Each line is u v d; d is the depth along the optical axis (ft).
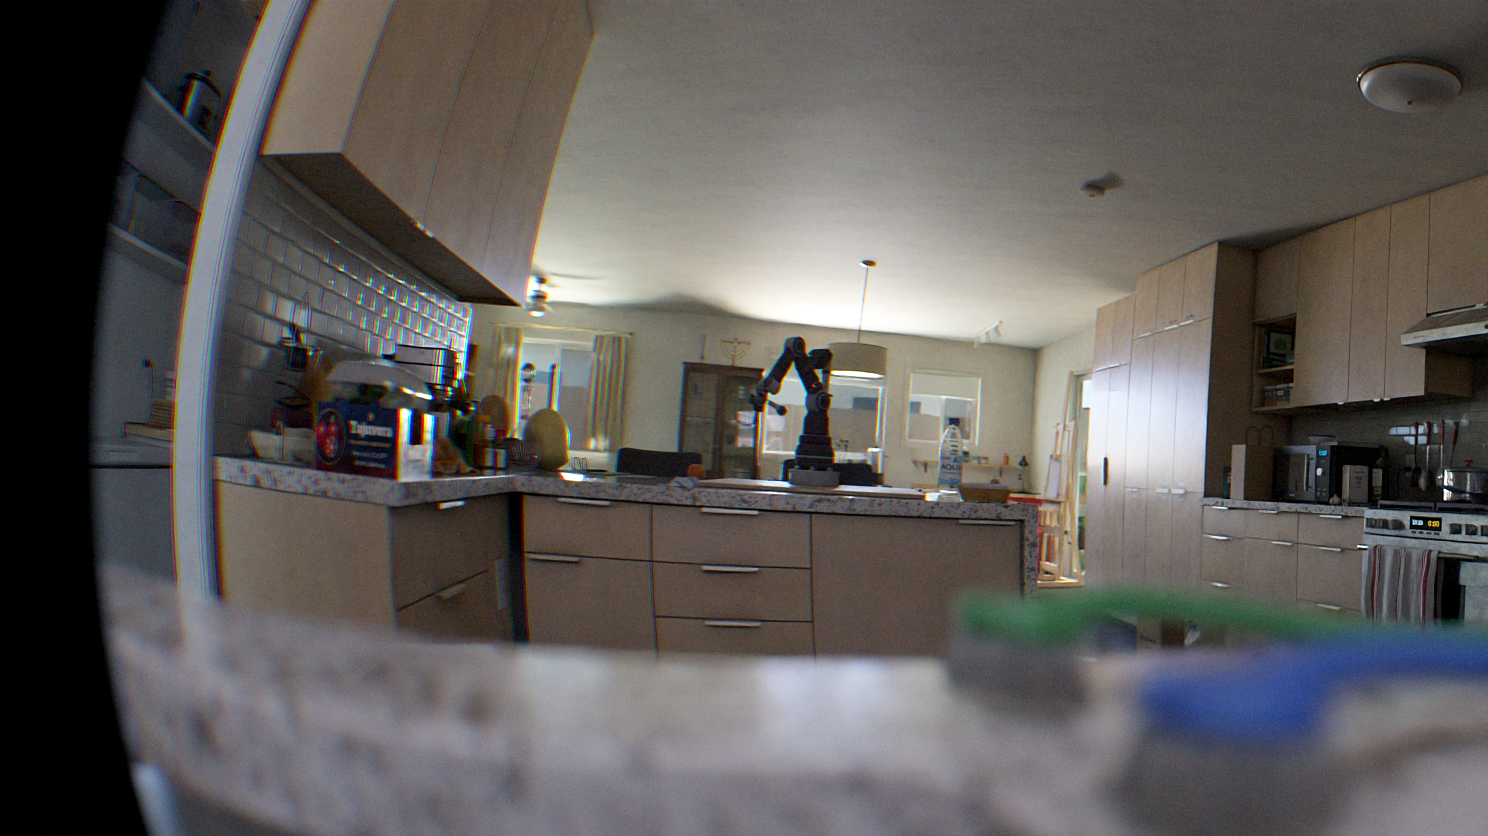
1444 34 8.370
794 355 6.627
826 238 14.663
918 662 6.332
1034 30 7.868
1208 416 16.174
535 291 13.738
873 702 0.734
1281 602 14.011
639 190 10.150
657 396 19.912
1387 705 0.951
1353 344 14.499
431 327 3.748
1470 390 13.880
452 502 2.496
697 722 0.542
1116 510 19.016
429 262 3.239
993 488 6.987
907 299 20.912
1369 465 14.652
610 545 4.409
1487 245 12.398
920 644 6.359
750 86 7.782
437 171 2.516
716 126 8.621
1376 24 8.189
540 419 4.942
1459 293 12.759
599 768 0.402
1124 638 16.820
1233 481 15.321
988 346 28.789
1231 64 9.059
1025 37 7.994
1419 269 13.426
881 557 6.165
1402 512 11.741
